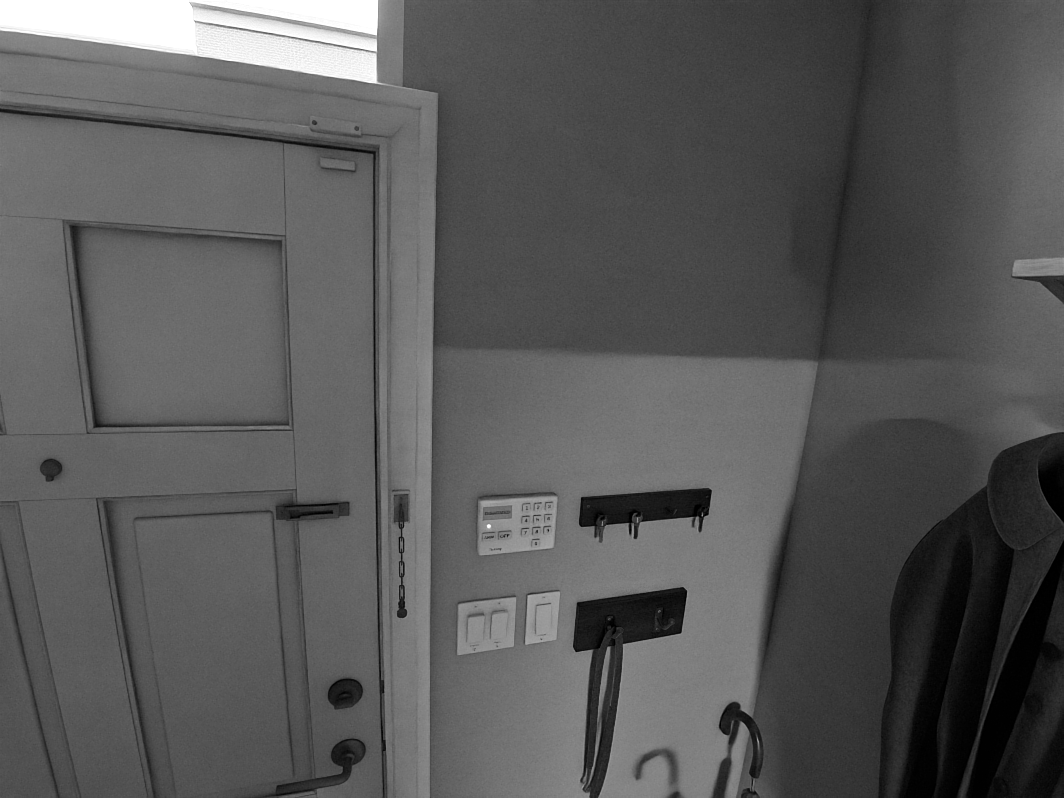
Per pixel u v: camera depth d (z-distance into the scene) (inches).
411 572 32.94
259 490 29.41
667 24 30.88
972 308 29.19
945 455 30.79
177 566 29.07
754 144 34.54
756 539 42.58
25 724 28.17
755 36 32.85
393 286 29.17
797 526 42.61
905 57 32.69
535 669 38.36
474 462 33.19
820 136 36.06
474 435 32.79
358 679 33.97
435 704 36.29
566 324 33.11
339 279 28.32
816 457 40.68
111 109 23.05
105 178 23.97
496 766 39.28
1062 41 24.34
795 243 37.36
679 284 35.06
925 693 27.50
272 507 30.32
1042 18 25.11
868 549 36.02
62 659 27.92
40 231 23.60
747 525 41.91
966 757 26.14
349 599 32.55
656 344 35.51
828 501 39.51
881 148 34.69
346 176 27.30
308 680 32.88
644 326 34.91
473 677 36.78
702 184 33.97
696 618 42.41
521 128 29.59
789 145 35.42
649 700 42.83
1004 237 27.44
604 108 30.83
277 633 31.79
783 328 38.68
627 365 35.15
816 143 36.08
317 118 25.09
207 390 28.05
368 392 30.15
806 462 41.69
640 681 42.01
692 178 33.65
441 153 28.54
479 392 32.28
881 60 34.41
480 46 27.93
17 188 22.93
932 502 31.56
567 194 31.28
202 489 28.42
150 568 28.62
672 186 33.33
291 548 31.19
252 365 28.50
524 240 31.08
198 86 23.96
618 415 35.79
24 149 22.70
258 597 30.93
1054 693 21.50
